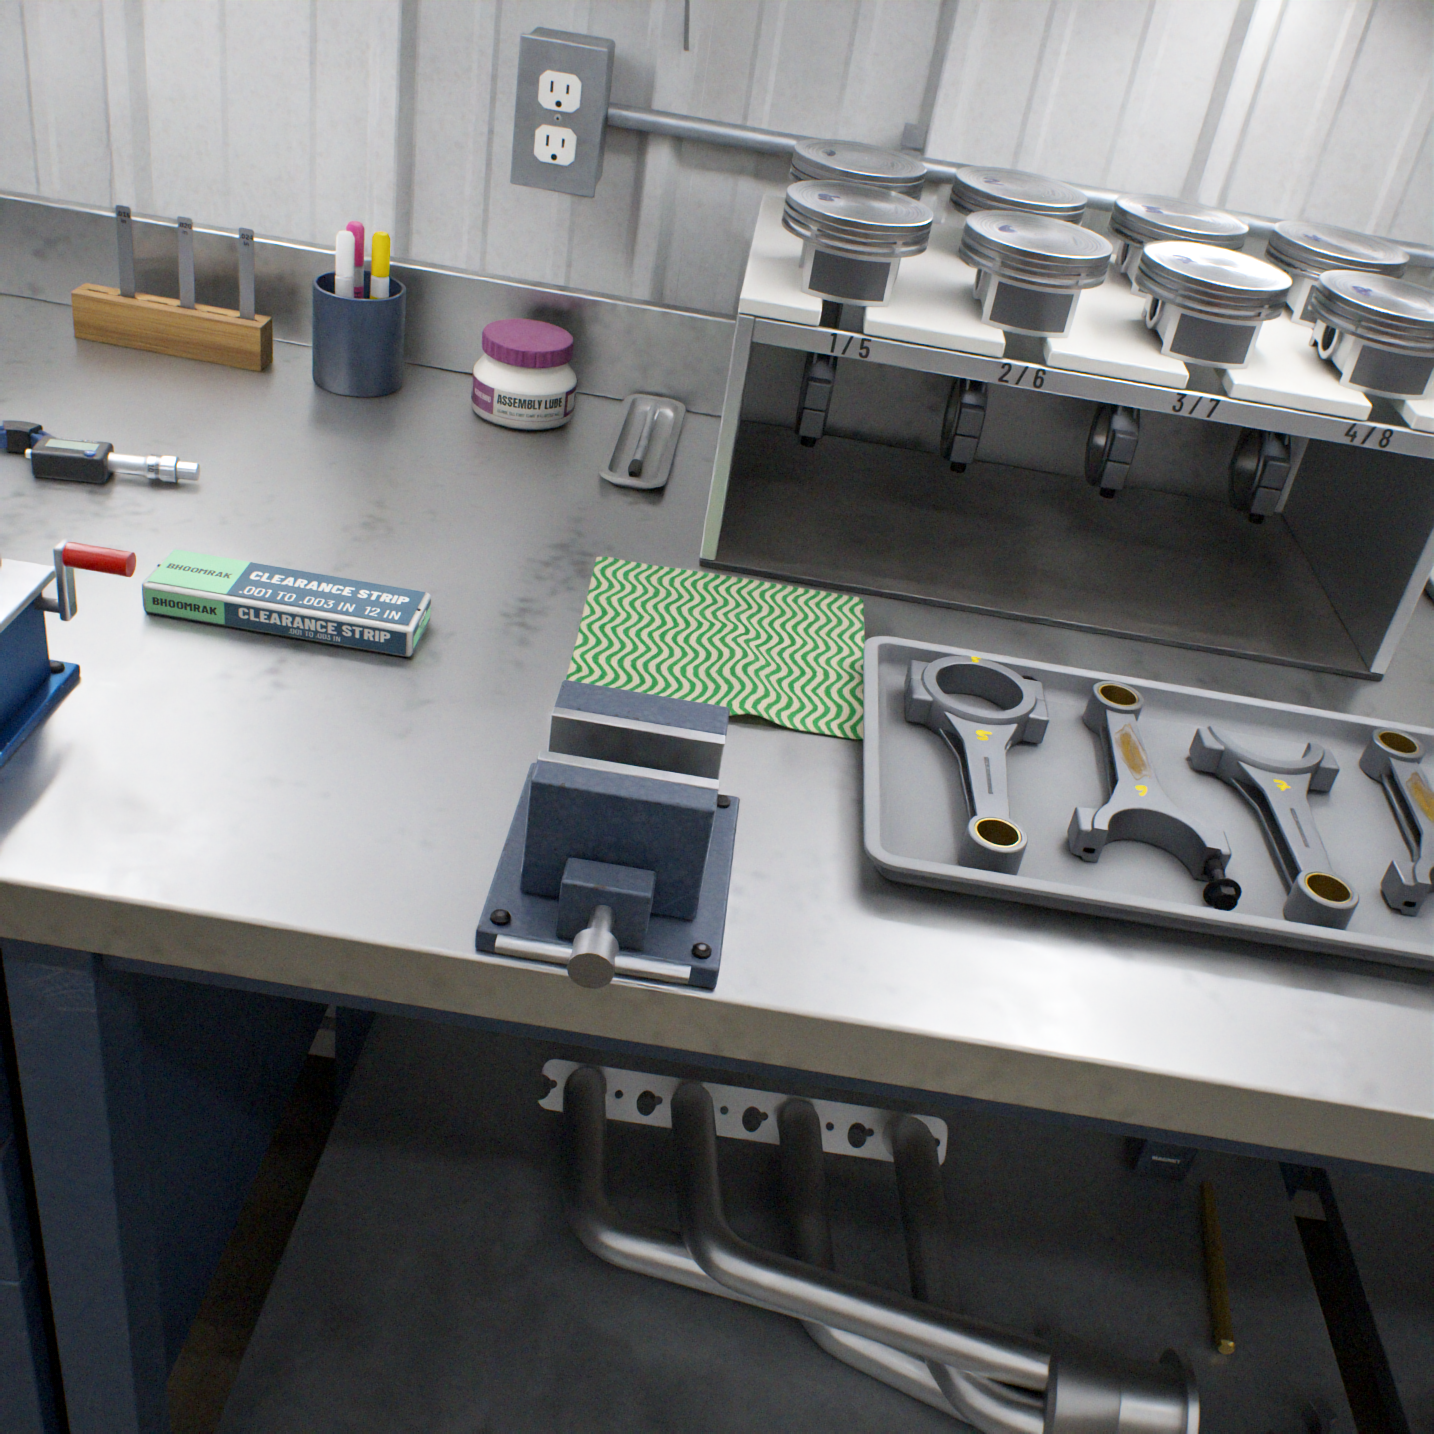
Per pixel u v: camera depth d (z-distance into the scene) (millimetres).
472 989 745
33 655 839
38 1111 878
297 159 1307
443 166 1303
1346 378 1029
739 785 887
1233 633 1135
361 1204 1456
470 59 1255
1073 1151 1646
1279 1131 753
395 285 1286
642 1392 1334
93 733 838
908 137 1240
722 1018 742
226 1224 1361
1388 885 876
